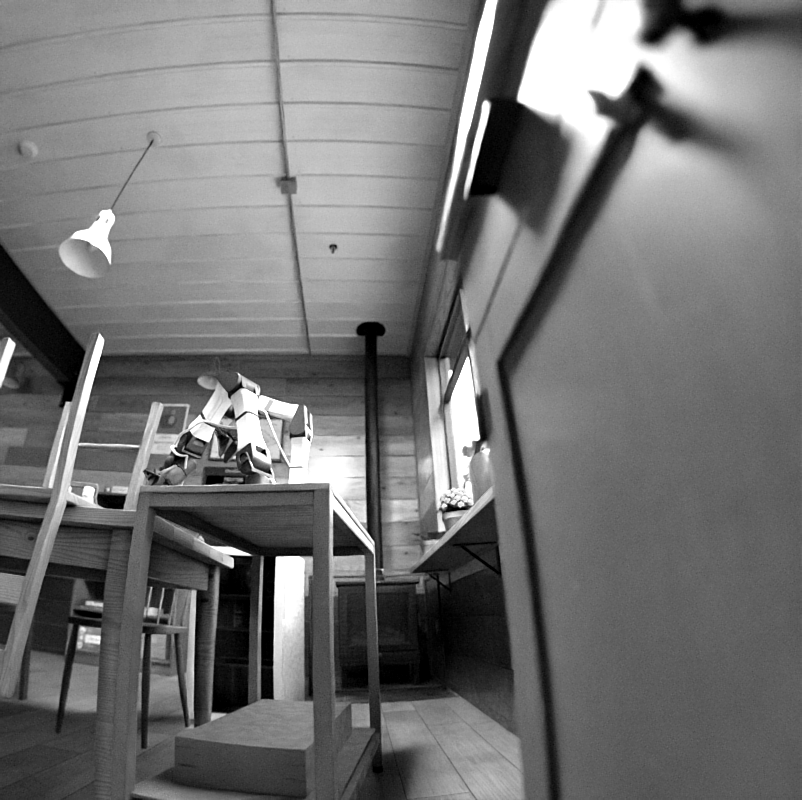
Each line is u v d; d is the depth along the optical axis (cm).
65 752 96.8
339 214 310.3
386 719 179.7
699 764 13.1
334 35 195.9
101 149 234.5
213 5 172.7
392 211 311.0
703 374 16.0
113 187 260.3
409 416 447.0
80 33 168.3
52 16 157.2
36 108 198.8
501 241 39.8
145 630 133.6
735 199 13.5
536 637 30.2
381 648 277.6
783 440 11.9
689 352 16.8
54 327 368.2
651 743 16.4
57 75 185.4
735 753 11.6
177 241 315.9
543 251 30.5
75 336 403.0
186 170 261.3
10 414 392.3
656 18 11.7
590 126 22.4
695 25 12.2
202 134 239.8
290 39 195.4
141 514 83.7
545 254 30.1
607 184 22.6
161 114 221.0
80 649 270.8
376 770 110.6
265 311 402.8
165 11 170.4
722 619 13.7
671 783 14.4
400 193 296.9
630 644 19.6
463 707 195.5
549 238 29.3
